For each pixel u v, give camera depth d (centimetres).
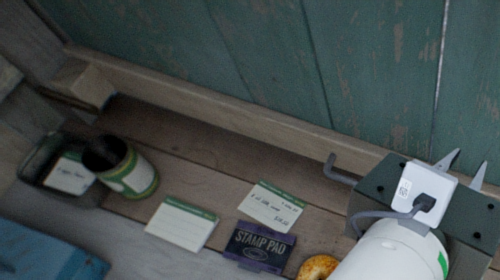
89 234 78.4
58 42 75.8
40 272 66.2
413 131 63.9
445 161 46.7
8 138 80.7
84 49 75.9
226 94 73.5
